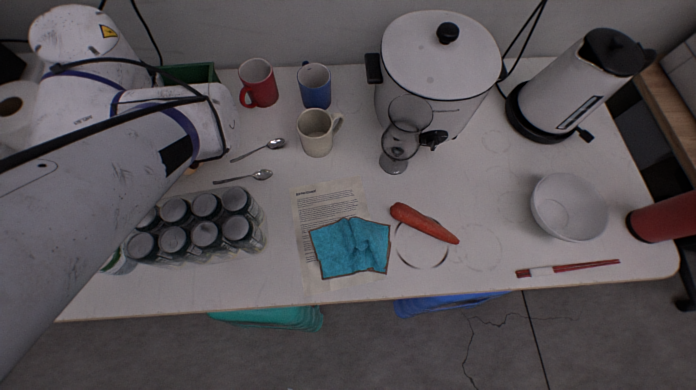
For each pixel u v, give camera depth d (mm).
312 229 638
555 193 667
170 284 596
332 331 1236
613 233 652
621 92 1058
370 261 610
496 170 710
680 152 763
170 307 579
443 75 556
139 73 461
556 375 1184
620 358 1210
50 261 156
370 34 763
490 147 735
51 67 363
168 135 297
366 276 608
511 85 814
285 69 824
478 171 708
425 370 1185
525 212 669
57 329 1222
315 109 658
